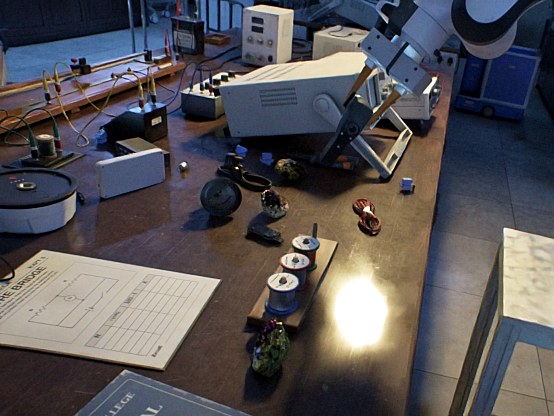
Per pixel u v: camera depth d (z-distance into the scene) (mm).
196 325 765
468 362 1512
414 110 1709
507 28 788
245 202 1124
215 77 1715
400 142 1528
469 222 3220
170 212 1040
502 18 776
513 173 4103
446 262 2755
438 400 1896
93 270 840
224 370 697
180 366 693
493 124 5276
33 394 626
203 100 1523
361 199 1192
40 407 612
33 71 4550
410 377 740
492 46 844
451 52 3460
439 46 915
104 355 688
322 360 739
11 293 768
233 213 1074
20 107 1315
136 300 791
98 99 1514
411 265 996
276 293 776
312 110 1327
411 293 914
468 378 1547
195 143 1372
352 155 1466
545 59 6825
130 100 1593
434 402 1884
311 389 689
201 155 1309
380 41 919
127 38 6190
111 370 671
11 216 872
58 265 839
